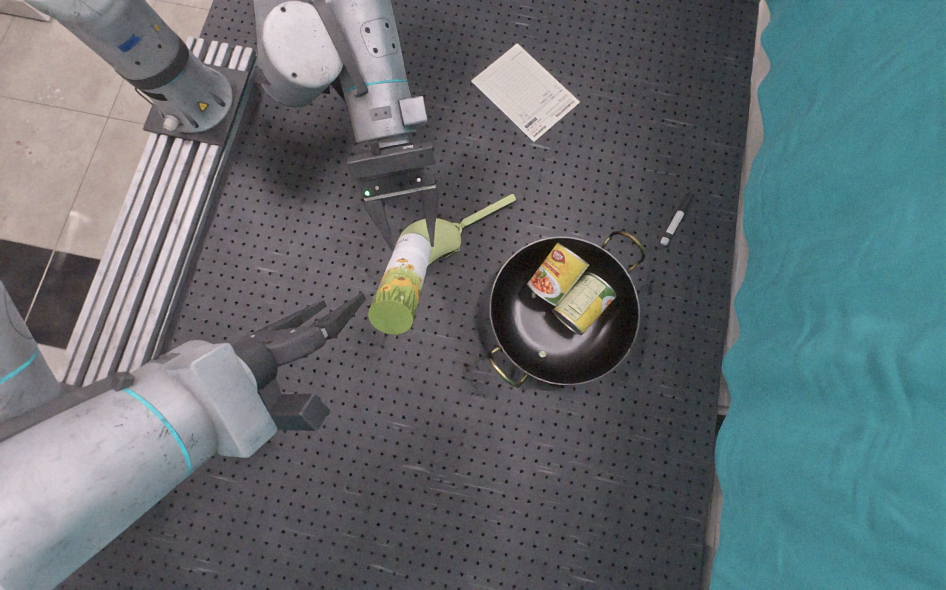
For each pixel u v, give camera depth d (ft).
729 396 3.120
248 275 2.859
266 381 1.359
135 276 2.746
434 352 2.761
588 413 2.689
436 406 2.698
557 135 3.049
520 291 2.822
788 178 2.529
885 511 1.569
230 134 2.996
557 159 3.014
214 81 2.811
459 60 3.164
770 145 2.851
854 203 2.087
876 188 1.974
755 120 3.768
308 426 1.343
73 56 5.914
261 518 2.576
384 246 2.896
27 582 0.784
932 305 1.611
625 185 2.977
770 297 2.475
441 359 2.792
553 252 2.591
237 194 2.967
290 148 3.032
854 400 1.832
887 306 1.791
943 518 1.383
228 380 1.105
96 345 2.719
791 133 2.635
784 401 2.244
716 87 3.120
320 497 2.598
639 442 2.656
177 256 2.747
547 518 2.574
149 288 2.708
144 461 0.960
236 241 2.903
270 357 1.357
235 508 2.587
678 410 2.692
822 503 1.840
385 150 1.976
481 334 2.783
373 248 2.934
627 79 3.133
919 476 1.484
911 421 1.594
